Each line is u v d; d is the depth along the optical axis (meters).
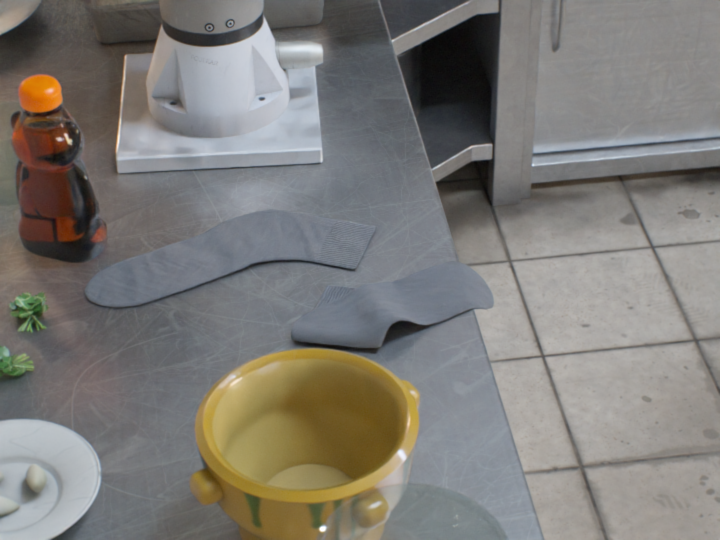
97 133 1.467
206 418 1.031
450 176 2.983
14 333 1.247
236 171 1.416
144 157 1.407
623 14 2.772
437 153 2.810
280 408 1.095
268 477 1.091
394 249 1.324
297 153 1.414
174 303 1.273
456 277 1.289
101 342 1.237
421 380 1.198
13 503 1.092
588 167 2.922
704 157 2.944
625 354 2.585
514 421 2.467
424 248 1.325
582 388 2.523
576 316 2.661
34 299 1.261
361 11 1.637
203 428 1.022
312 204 1.375
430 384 1.194
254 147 1.415
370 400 1.076
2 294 1.285
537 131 2.895
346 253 1.316
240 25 1.392
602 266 2.765
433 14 2.606
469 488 1.110
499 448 1.141
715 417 2.467
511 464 1.128
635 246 2.808
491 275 2.749
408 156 1.430
